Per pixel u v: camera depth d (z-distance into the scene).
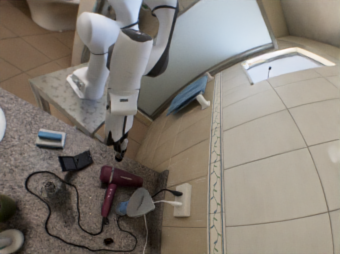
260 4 0.264
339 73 0.292
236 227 0.339
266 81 0.512
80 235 0.207
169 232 0.471
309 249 0.224
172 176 0.593
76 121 0.224
